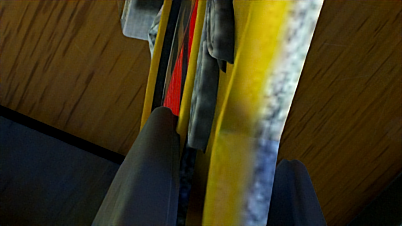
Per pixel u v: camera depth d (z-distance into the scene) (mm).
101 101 236
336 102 233
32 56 224
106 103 236
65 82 231
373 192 261
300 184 105
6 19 215
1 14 214
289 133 243
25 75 229
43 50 222
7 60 225
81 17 214
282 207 104
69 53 223
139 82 230
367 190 260
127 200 88
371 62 222
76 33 218
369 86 228
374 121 238
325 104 234
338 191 261
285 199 104
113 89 232
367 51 219
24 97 235
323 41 217
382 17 210
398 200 233
